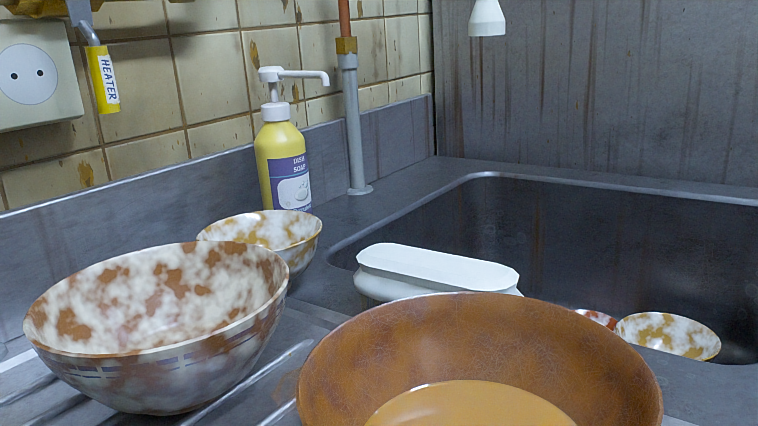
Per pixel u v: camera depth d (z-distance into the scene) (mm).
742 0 744
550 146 951
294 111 803
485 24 536
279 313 404
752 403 375
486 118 1004
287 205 666
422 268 462
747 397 381
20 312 519
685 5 782
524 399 351
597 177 860
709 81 792
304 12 792
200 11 662
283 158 648
